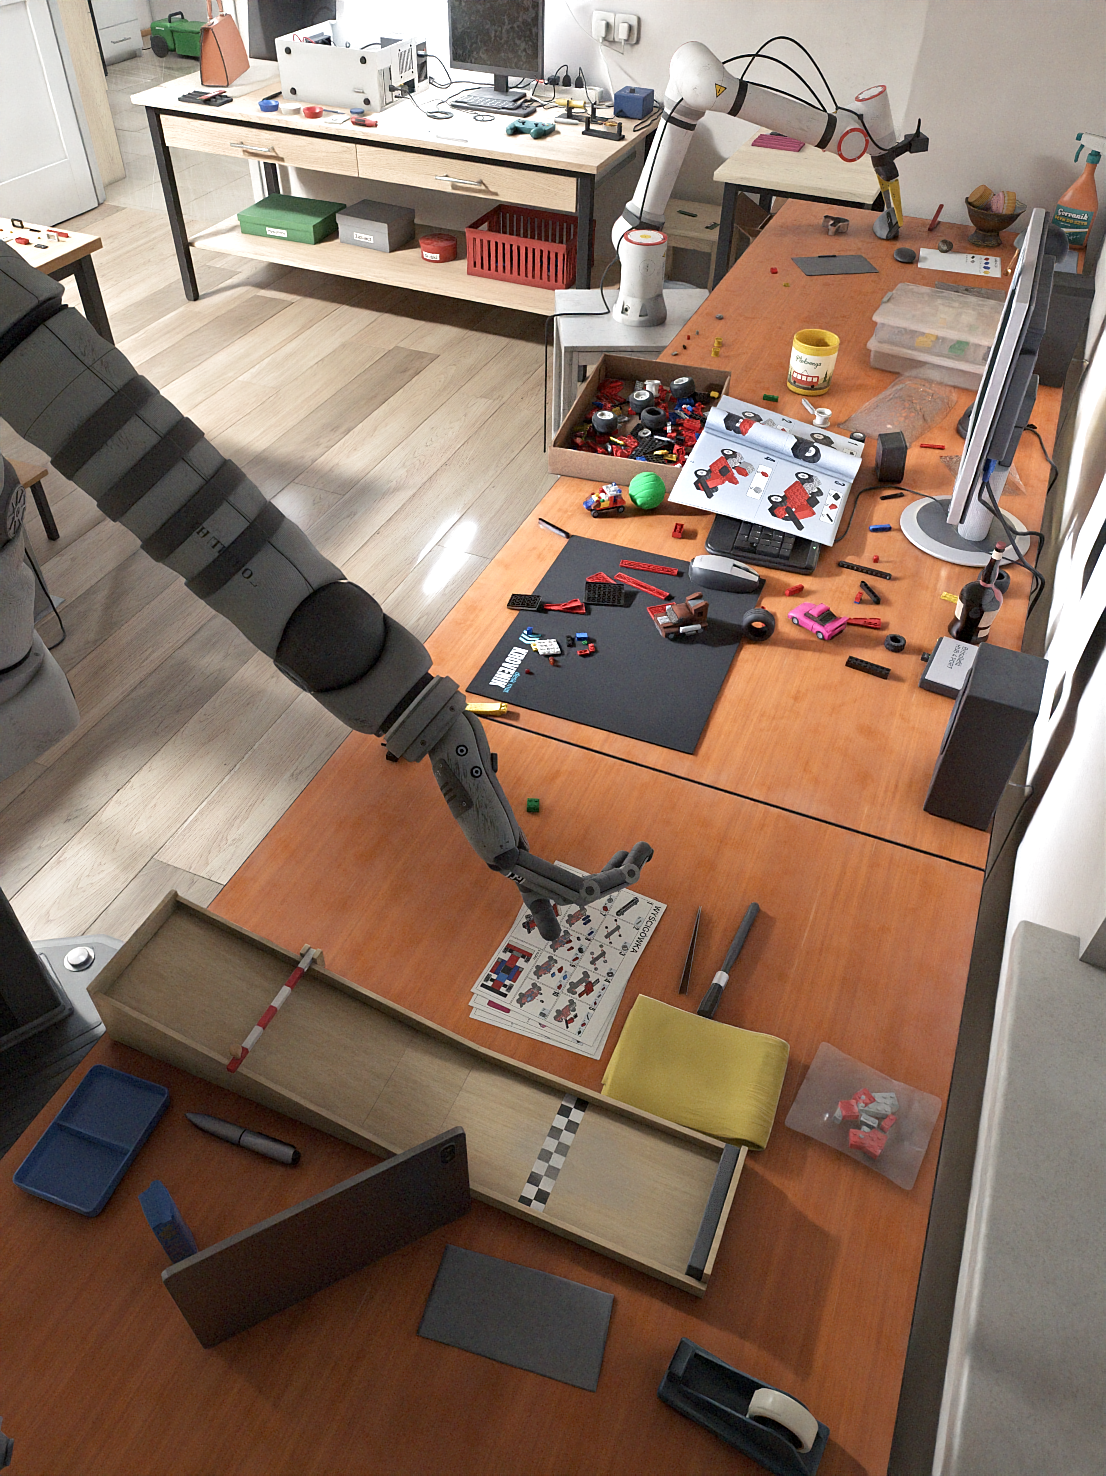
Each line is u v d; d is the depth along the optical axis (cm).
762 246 288.9
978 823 136.9
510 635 164.0
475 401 379.0
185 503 65.4
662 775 143.5
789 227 300.2
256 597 68.2
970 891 130.3
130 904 217.1
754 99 260.6
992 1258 73.1
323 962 115.3
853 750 147.8
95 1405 89.0
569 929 124.7
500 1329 93.7
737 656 162.1
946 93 290.6
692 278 426.1
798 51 363.3
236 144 380.9
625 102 374.5
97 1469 85.8
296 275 459.5
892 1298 96.4
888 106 275.2
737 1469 86.7
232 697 263.1
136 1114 107.0
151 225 499.5
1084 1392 67.3
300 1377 90.8
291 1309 94.7
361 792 140.0
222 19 393.8
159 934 114.4
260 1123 107.0
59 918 214.3
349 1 410.1
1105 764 102.9
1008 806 155.6
